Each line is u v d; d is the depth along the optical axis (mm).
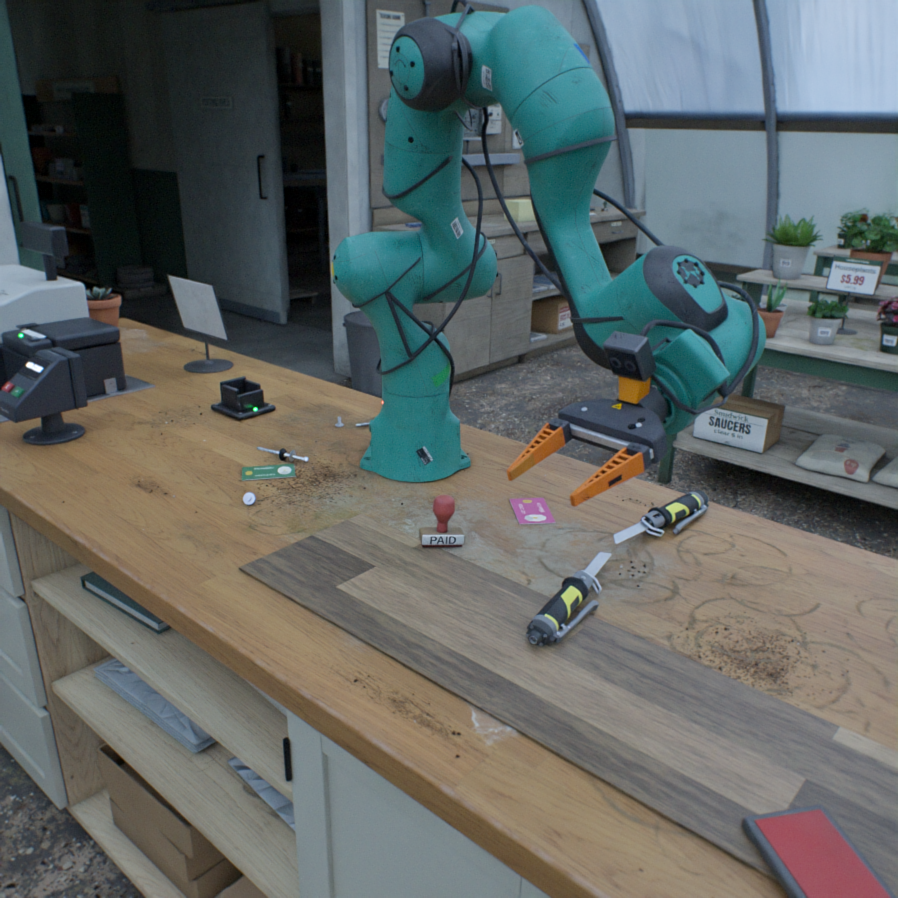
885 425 4330
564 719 801
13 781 1909
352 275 1202
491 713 807
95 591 1466
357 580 1036
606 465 774
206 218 6435
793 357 3057
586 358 5467
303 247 9981
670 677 865
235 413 1591
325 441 1494
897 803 708
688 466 3757
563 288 1006
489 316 4886
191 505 1237
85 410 1627
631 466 775
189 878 1454
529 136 923
